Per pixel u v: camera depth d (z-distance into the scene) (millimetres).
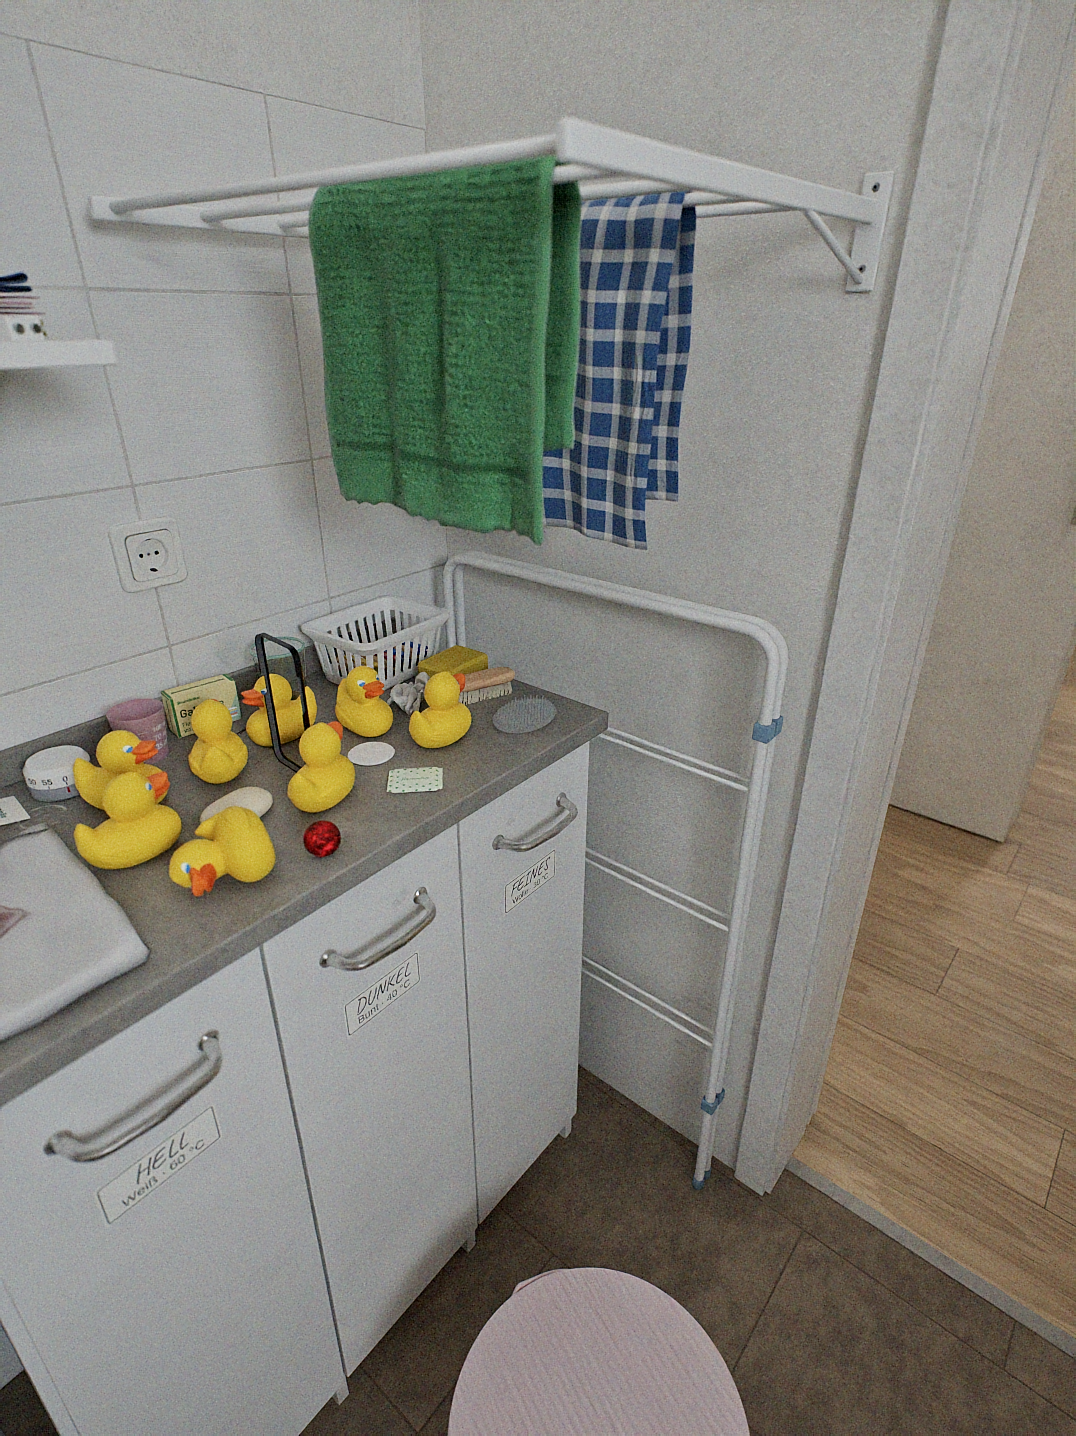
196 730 893
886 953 1931
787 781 1086
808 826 1075
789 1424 1123
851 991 1823
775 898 1169
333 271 728
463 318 656
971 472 2043
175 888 749
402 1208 1080
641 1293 957
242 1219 838
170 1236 767
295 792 826
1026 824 2418
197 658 1057
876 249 799
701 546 1044
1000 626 2124
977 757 2281
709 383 961
